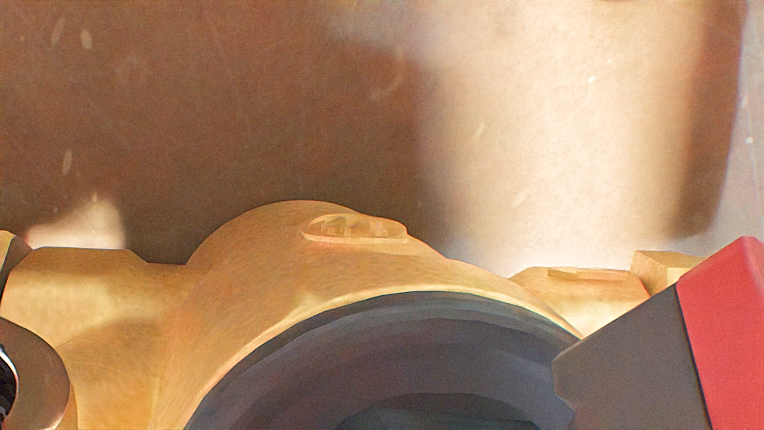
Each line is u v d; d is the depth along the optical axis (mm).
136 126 153
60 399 90
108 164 156
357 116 153
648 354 74
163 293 138
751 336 68
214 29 148
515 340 96
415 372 96
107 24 148
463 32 148
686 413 69
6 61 150
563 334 98
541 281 135
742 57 149
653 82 150
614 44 148
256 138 154
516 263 161
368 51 149
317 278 104
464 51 149
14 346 102
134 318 136
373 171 156
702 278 74
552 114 152
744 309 70
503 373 96
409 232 160
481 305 96
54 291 137
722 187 157
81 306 136
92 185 157
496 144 154
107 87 151
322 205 151
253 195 157
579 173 156
